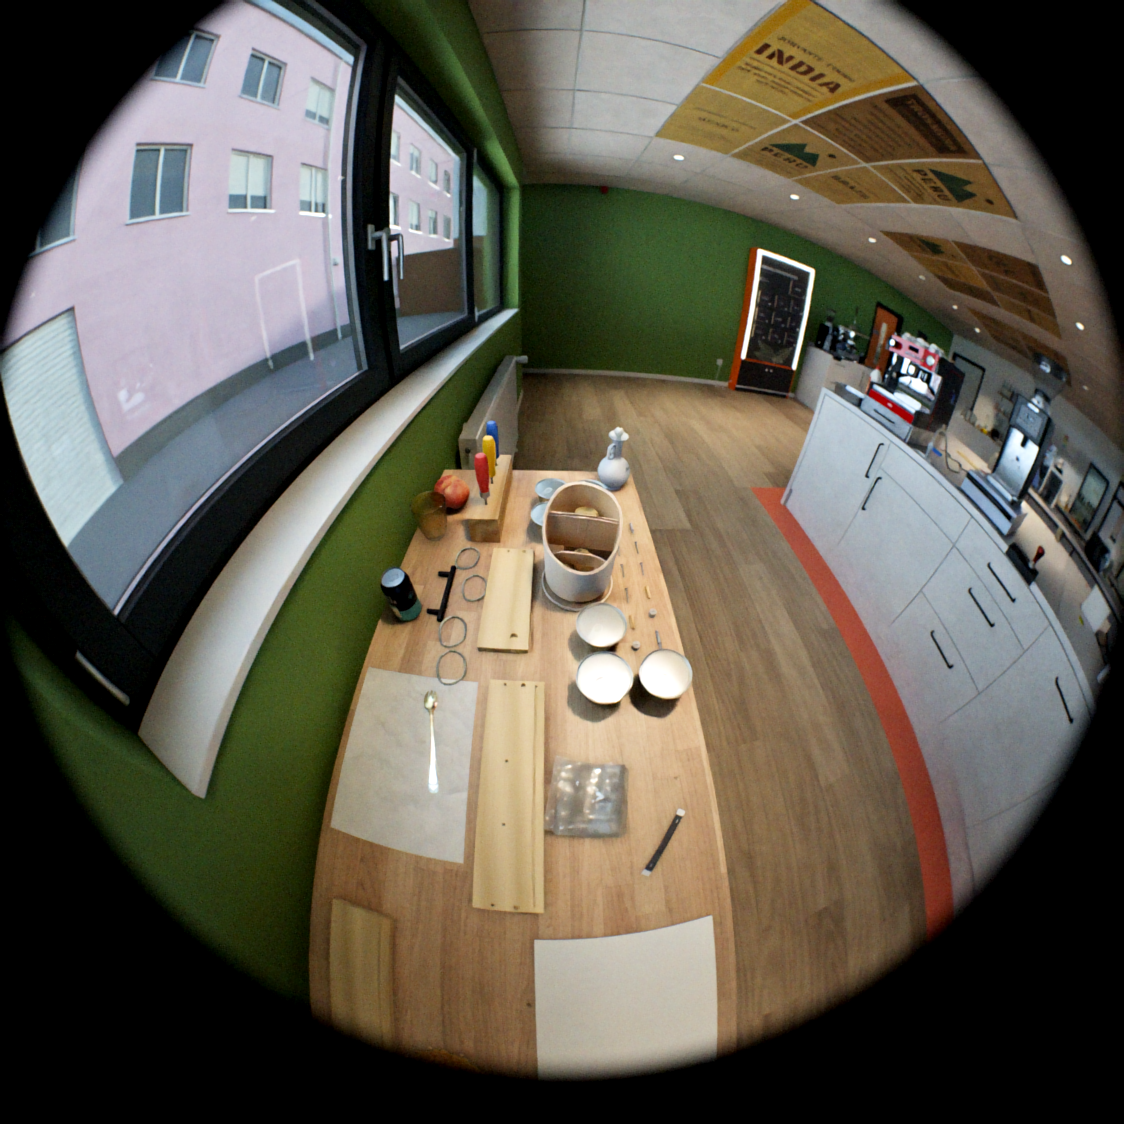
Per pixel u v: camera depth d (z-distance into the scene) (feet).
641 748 1.279
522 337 13.325
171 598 0.627
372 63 0.855
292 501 1.461
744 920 0.963
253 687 0.744
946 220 2.124
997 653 1.094
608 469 2.906
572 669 1.659
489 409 4.342
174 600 0.642
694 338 13.291
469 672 1.605
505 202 7.453
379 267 2.277
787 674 3.538
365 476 1.778
